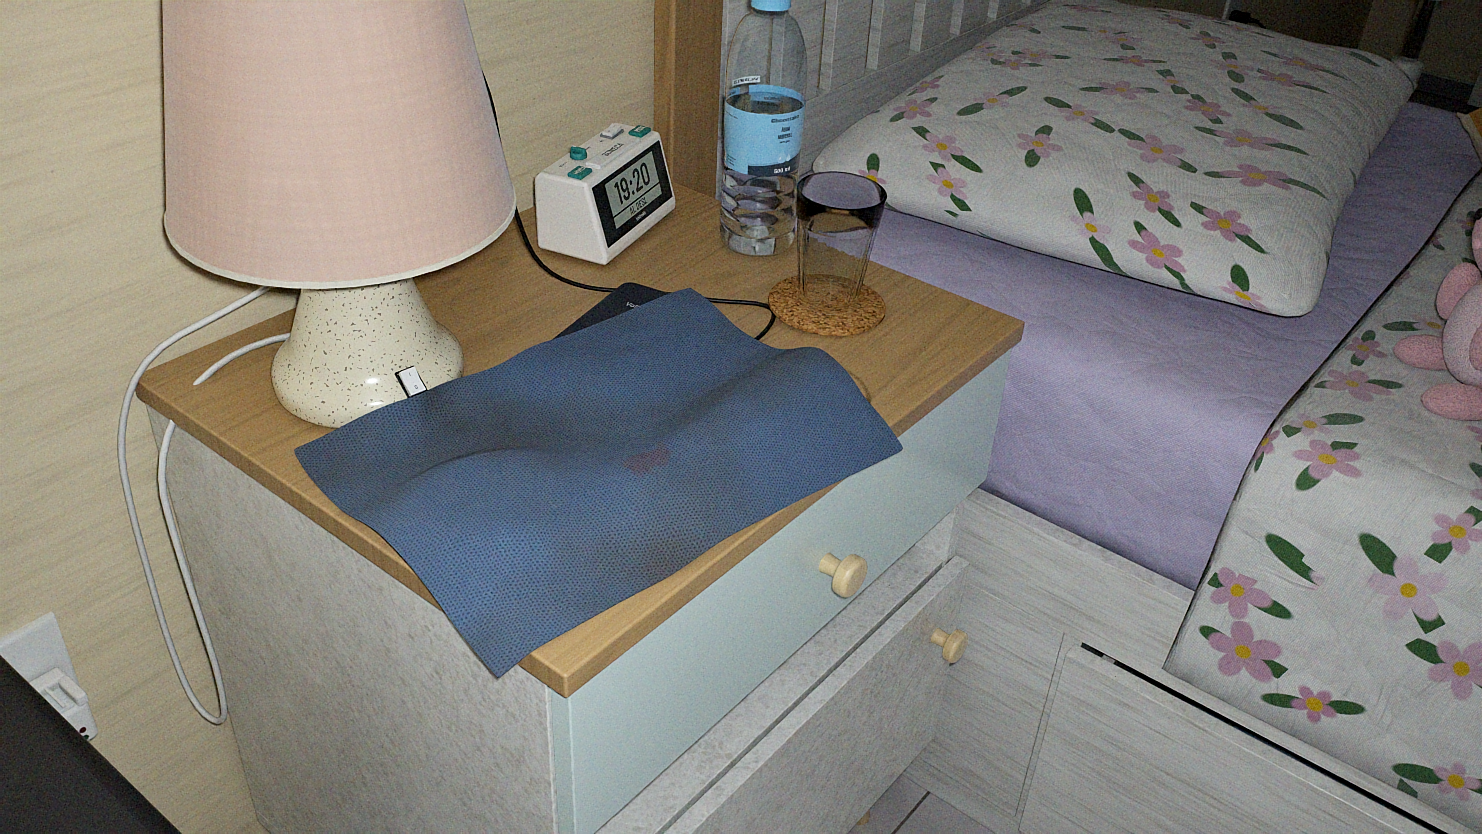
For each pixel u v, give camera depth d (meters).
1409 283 1.204
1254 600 1.003
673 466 0.768
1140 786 1.137
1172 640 1.068
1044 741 1.190
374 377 0.816
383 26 0.672
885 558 0.962
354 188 0.695
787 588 0.844
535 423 0.841
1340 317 1.146
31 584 0.883
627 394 0.860
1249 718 1.052
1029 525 1.114
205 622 0.930
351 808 0.969
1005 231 1.151
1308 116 1.248
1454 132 1.531
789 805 1.010
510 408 0.853
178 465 0.892
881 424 0.858
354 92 0.675
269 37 0.655
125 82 0.795
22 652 0.890
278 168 0.683
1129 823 1.166
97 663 0.953
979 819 1.345
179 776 1.064
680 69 1.158
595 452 0.804
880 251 1.189
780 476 0.793
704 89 1.197
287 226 0.697
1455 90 3.267
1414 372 1.070
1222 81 1.296
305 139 0.678
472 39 0.748
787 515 0.791
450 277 1.001
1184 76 1.298
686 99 1.182
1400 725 0.961
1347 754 0.991
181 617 0.999
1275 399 1.015
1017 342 0.991
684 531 0.741
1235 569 1.003
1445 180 1.417
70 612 0.917
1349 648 0.969
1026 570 1.138
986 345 0.954
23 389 0.822
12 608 0.878
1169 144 1.171
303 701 0.935
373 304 0.804
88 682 0.953
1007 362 1.003
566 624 0.689
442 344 0.857
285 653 0.917
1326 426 0.977
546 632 0.683
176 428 0.865
